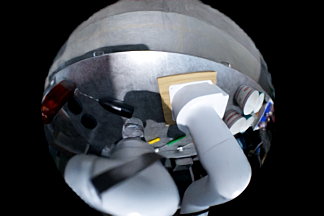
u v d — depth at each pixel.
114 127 0.336
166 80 0.225
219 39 0.733
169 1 0.415
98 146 0.426
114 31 0.648
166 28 0.699
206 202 0.075
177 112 0.206
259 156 0.674
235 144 0.101
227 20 0.438
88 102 0.255
